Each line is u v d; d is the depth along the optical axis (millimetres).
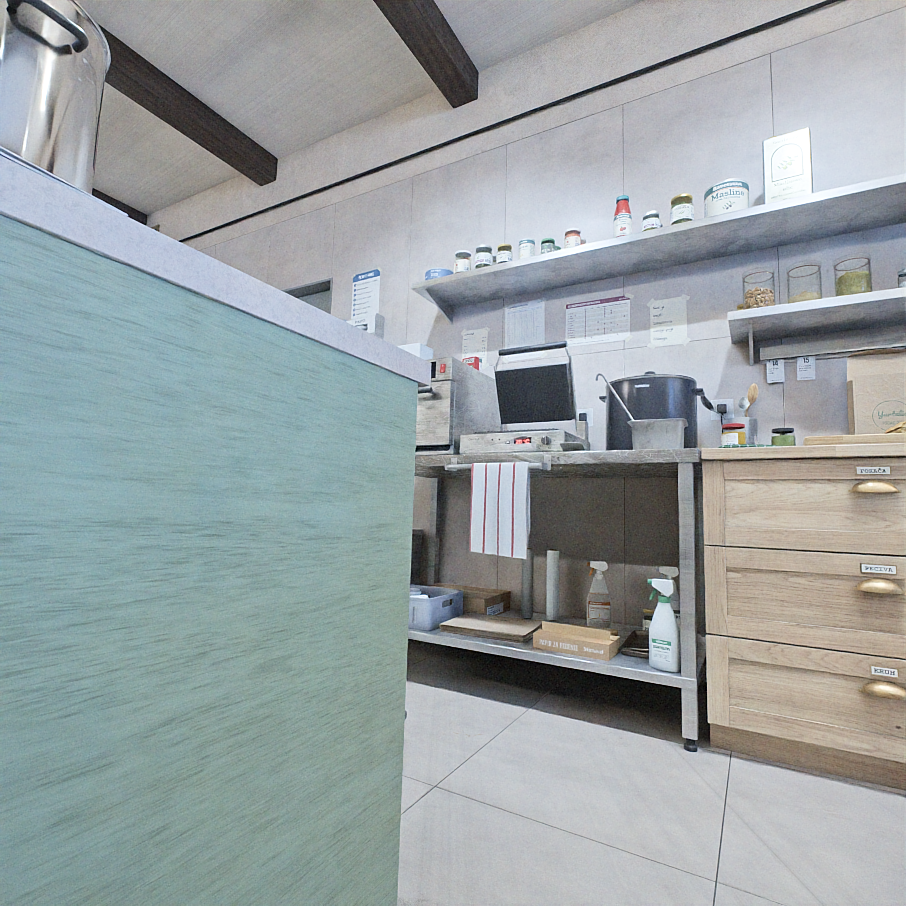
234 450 550
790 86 2165
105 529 439
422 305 2977
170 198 4297
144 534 467
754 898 923
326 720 654
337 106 3251
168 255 488
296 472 623
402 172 3161
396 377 802
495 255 2601
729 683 1472
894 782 1324
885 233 1951
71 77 795
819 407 1993
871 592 1341
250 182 3889
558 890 928
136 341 465
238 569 550
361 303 3205
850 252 1999
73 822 413
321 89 3122
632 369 2356
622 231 2178
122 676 447
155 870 467
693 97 2356
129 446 458
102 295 442
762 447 1474
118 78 2874
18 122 731
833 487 1404
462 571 2664
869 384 1697
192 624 504
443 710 1744
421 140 3115
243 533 556
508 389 2251
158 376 482
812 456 1414
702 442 2181
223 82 3093
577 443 1724
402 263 3083
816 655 1378
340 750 674
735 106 2263
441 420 2139
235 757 541
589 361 2458
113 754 439
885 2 2032
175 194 4239
